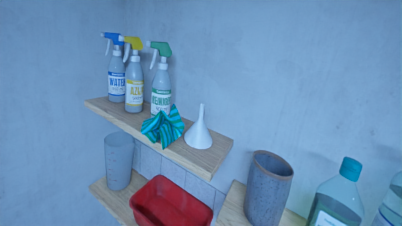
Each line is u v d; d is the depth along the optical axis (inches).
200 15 23.34
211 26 22.72
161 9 26.70
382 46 14.73
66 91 25.25
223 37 22.07
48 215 26.43
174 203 29.76
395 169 15.39
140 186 32.35
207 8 22.66
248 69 20.98
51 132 24.56
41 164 24.23
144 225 24.21
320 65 17.18
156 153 31.84
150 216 27.07
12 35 19.21
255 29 19.91
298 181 19.80
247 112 21.81
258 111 21.07
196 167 16.72
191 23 24.25
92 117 29.73
